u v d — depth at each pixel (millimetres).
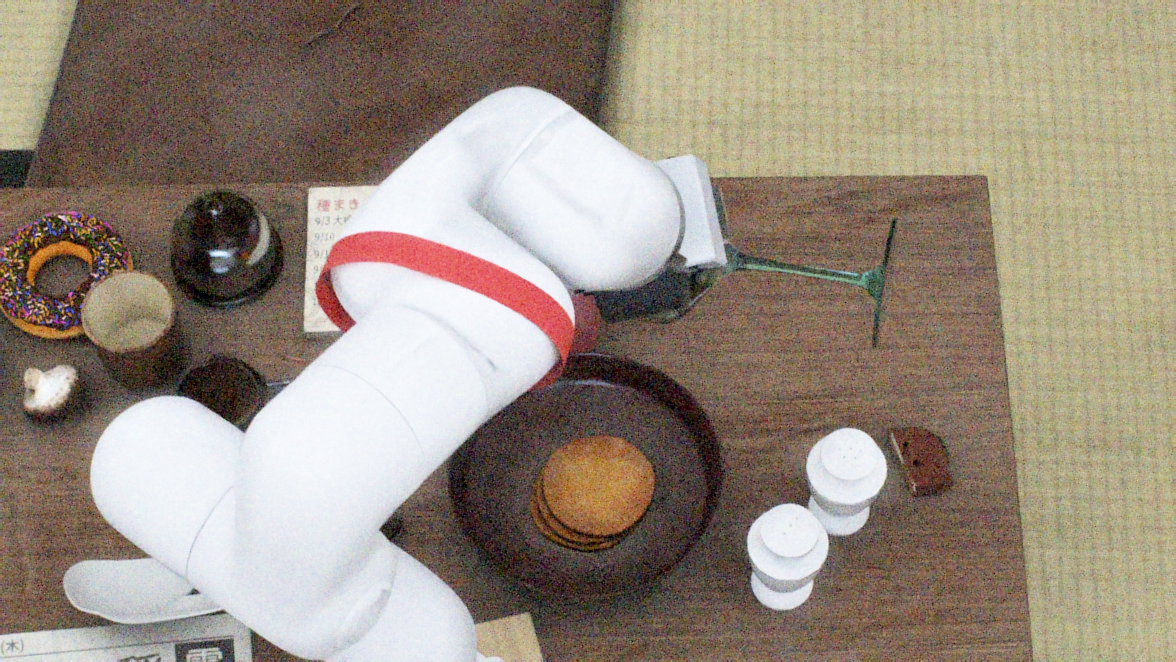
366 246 1221
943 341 1808
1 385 1801
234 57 2271
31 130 2302
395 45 2276
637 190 1268
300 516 1150
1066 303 2198
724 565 1726
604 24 2308
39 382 1763
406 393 1173
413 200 1235
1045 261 2219
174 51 2271
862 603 1711
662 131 2290
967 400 1785
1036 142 2279
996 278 1833
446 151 1259
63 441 1779
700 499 1721
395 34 2282
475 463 1737
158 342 1731
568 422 1767
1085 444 2131
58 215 1837
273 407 1166
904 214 1860
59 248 1835
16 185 2273
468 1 2292
